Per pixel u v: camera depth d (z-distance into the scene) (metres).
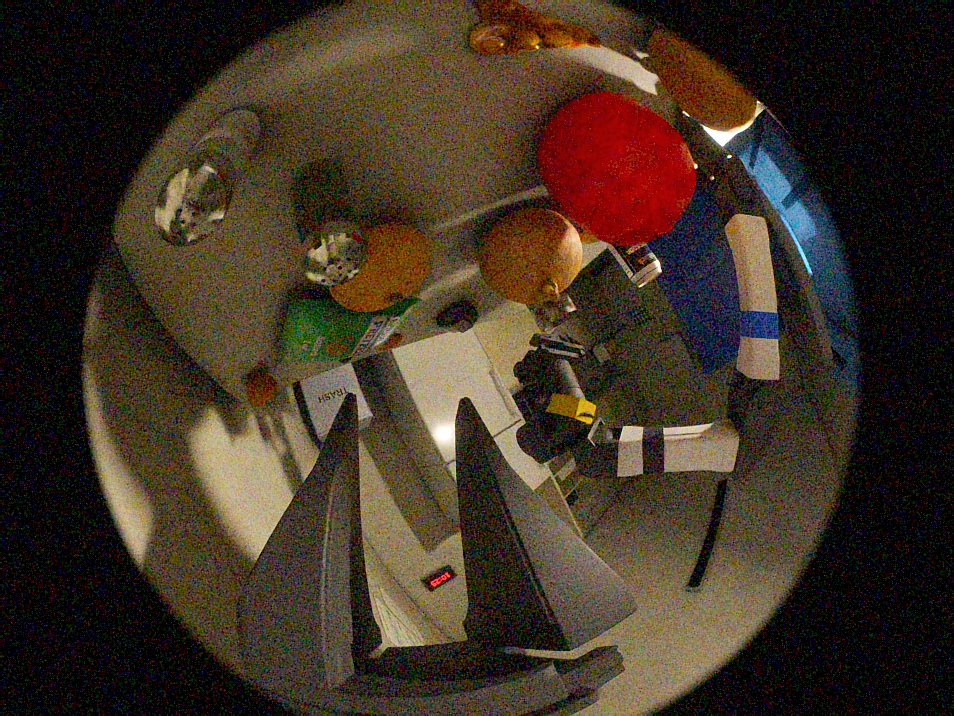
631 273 0.350
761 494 0.797
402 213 0.182
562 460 2.187
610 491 2.577
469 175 0.172
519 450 1.501
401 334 0.414
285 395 0.930
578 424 0.329
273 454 0.425
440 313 0.409
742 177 0.096
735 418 0.209
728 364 1.919
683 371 2.369
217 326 0.148
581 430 0.349
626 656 0.498
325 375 1.352
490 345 1.833
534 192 0.225
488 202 0.216
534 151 0.165
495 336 1.889
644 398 3.048
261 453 0.347
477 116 0.115
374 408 1.839
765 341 0.144
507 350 1.888
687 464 0.231
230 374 0.216
